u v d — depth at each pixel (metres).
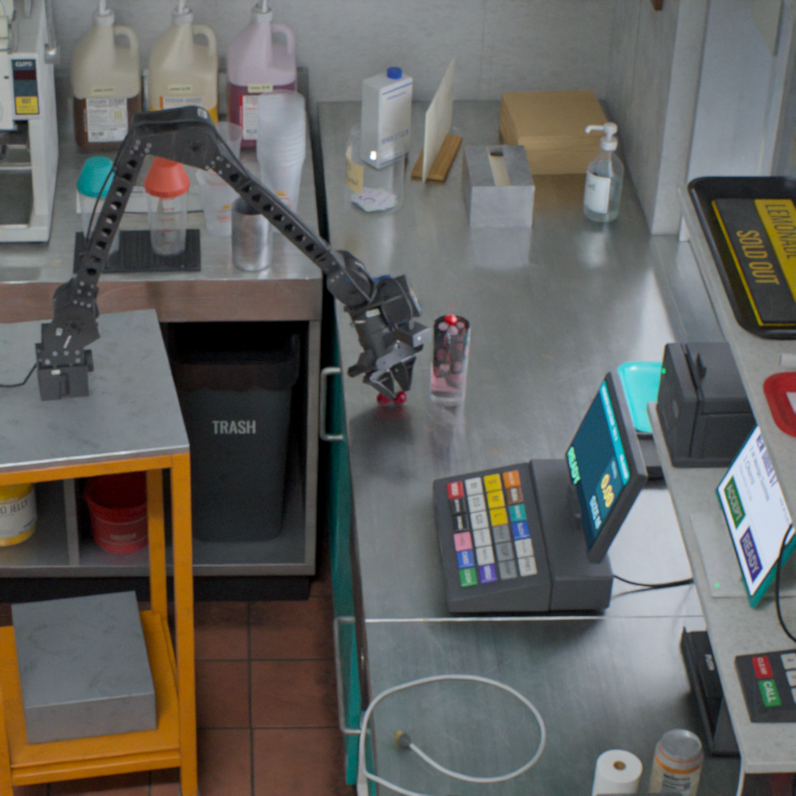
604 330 3.726
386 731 2.933
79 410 3.531
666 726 2.919
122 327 3.730
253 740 4.205
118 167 3.334
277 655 4.404
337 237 4.009
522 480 3.283
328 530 4.568
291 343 4.208
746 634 2.624
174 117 3.314
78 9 4.355
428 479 3.393
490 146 4.095
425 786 2.845
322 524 4.747
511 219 4.008
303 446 4.415
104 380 3.599
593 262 3.911
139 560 4.437
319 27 4.367
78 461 3.430
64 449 3.444
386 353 3.510
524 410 3.538
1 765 3.838
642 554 3.223
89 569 4.433
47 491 4.638
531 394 3.574
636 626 3.090
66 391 3.559
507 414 3.530
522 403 3.554
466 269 3.903
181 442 3.449
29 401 3.556
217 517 4.425
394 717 2.955
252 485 4.364
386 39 4.380
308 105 4.483
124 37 4.394
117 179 3.326
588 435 3.194
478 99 4.462
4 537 4.457
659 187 3.923
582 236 3.988
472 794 2.829
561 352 3.674
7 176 4.179
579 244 3.965
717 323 3.734
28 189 4.134
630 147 4.183
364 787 3.928
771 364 2.459
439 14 4.340
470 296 3.828
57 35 4.394
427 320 3.768
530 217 4.004
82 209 4.160
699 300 3.797
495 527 3.204
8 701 4.003
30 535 4.496
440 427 3.506
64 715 3.871
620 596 3.146
